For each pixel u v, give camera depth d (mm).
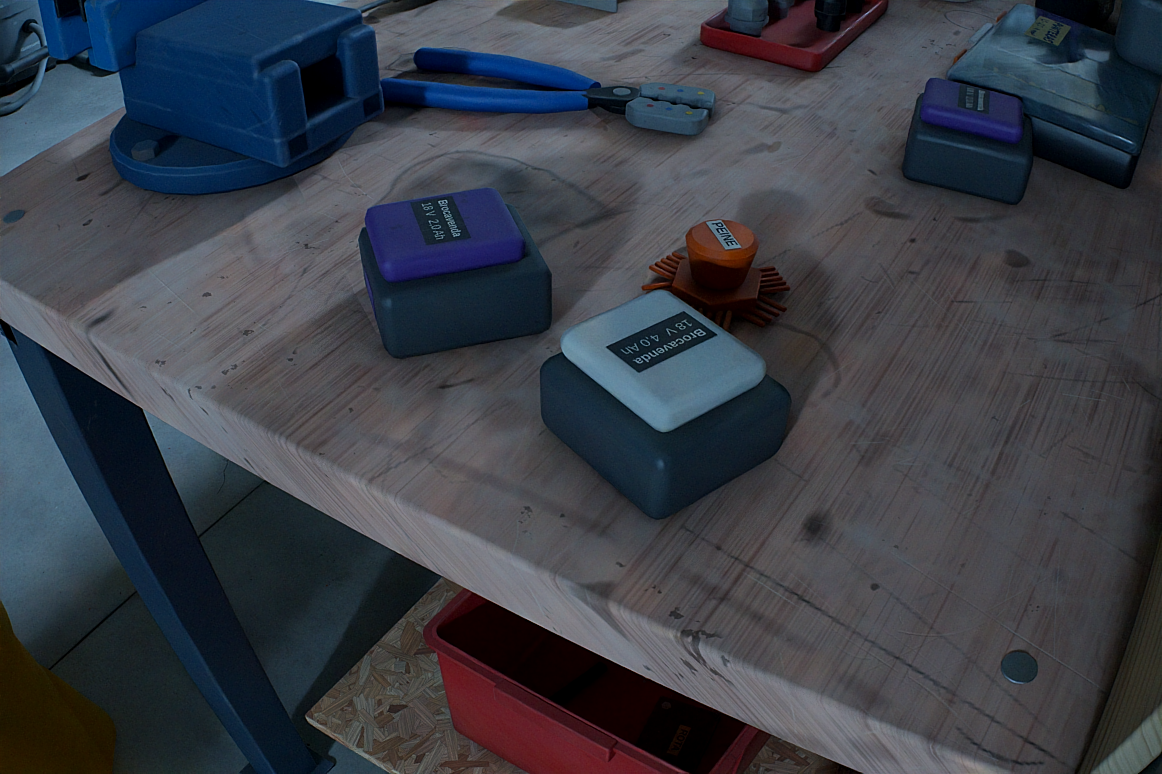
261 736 1069
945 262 555
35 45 2742
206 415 473
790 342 499
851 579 390
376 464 435
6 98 2774
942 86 608
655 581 390
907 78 745
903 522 412
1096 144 621
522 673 1117
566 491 425
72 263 550
